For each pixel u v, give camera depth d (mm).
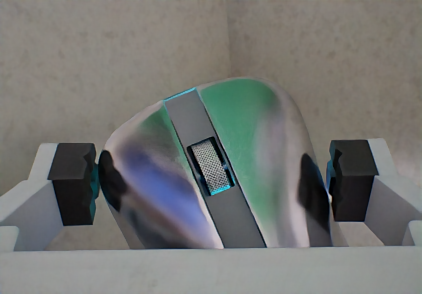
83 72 232
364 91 243
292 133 167
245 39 286
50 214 155
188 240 157
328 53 254
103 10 239
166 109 171
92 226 233
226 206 158
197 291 113
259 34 279
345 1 246
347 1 245
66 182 153
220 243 155
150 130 167
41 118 218
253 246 155
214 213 158
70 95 227
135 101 250
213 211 158
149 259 120
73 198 156
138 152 165
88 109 233
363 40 242
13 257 121
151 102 256
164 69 262
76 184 153
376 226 158
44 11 220
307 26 260
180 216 158
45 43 220
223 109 167
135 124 168
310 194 163
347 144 162
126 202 163
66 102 226
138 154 165
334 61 252
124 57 246
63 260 120
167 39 264
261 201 158
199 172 166
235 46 290
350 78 247
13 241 134
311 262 119
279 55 272
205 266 118
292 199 160
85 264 119
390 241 155
